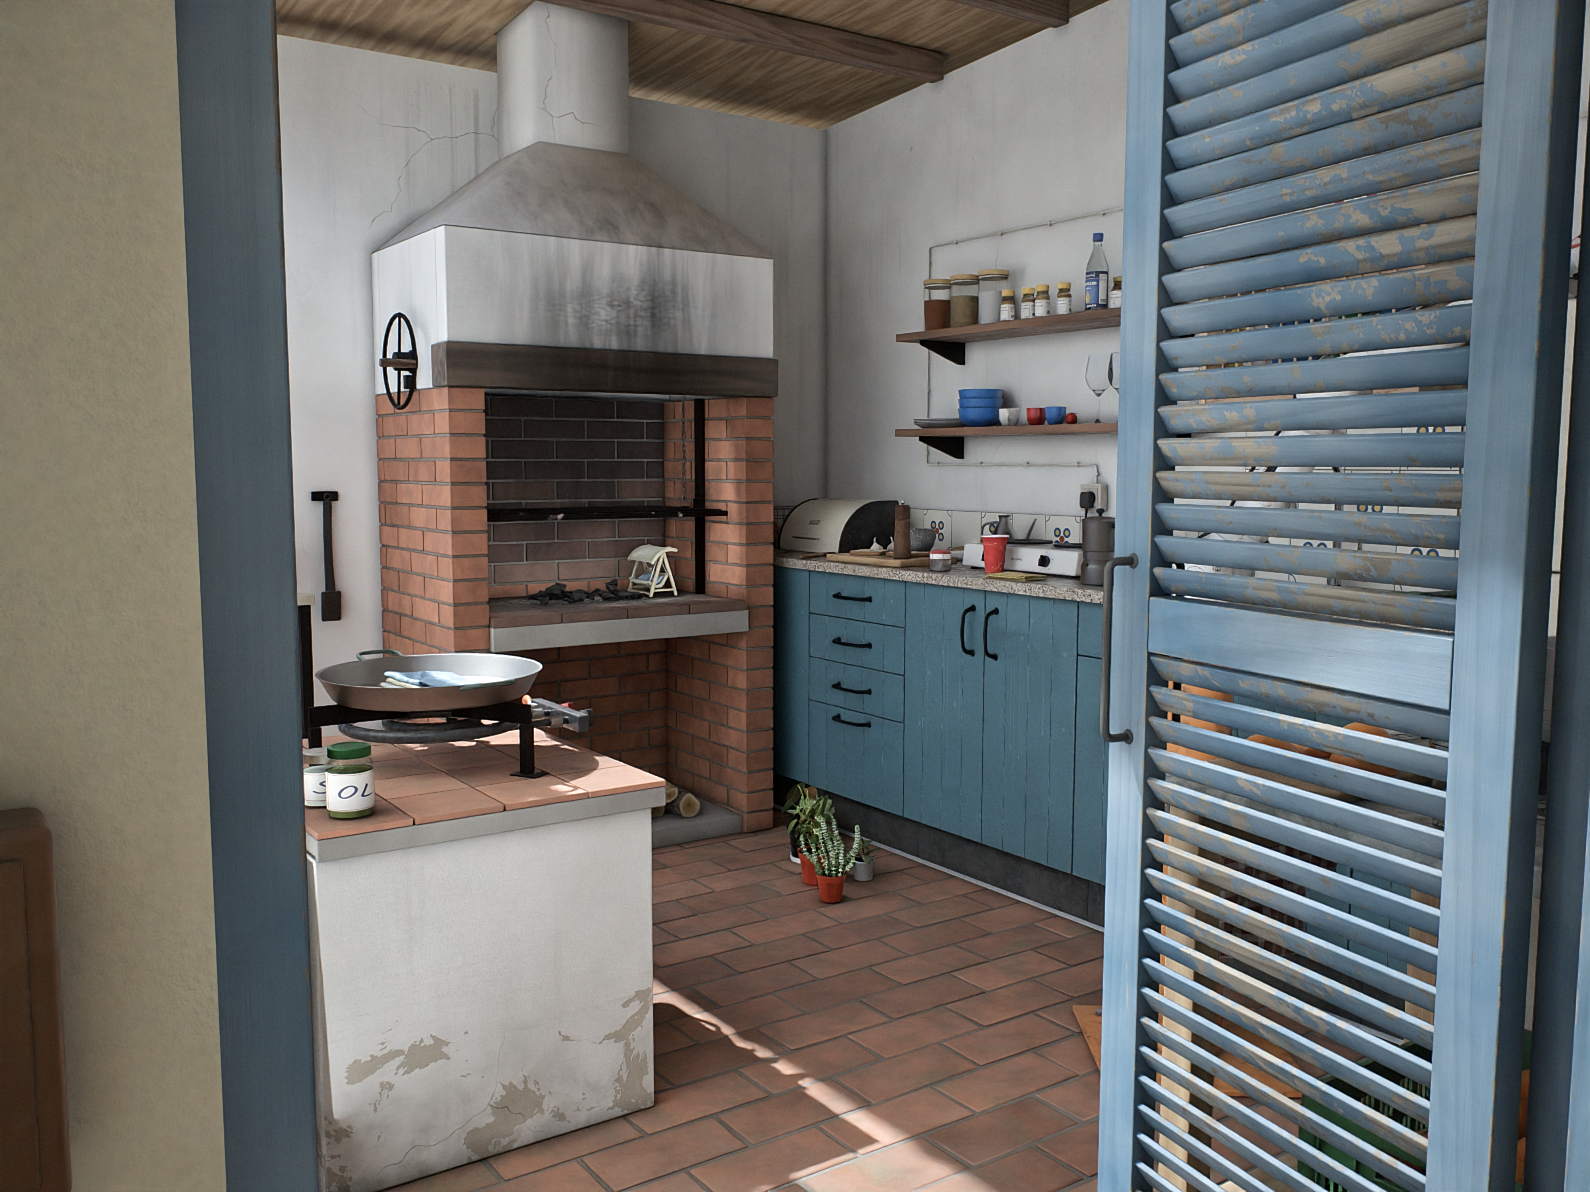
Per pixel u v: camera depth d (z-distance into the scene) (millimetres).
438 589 3872
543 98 4057
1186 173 1397
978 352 4519
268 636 401
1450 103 1111
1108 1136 1576
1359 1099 1643
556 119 4086
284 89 4018
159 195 293
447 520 3780
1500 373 1071
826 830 3774
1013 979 3188
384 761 2632
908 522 4089
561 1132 2443
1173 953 1478
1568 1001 1089
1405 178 1167
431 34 4256
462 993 2310
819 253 5173
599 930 2453
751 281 4257
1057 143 4172
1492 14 1065
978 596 3736
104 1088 303
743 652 4377
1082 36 4064
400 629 4179
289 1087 416
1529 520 1056
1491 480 1082
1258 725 1348
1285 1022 2944
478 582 3823
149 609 299
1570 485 1065
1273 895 1331
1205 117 1384
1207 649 1391
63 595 289
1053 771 3535
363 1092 2224
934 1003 3044
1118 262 3999
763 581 4381
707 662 4573
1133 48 1456
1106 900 1561
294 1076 417
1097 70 4023
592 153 4149
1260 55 1306
